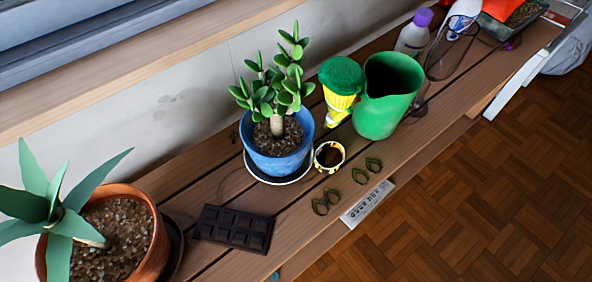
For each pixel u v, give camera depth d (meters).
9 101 0.385
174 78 0.499
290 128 0.530
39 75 0.409
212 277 0.482
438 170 1.230
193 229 0.521
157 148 0.591
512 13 0.787
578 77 1.512
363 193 0.559
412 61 0.535
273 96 0.423
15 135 0.373
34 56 0.405
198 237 0.510
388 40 0.780
